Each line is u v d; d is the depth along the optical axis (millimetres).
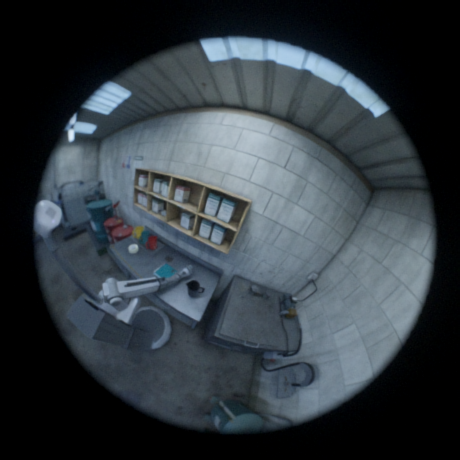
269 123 486
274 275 1056
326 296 664
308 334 571
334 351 253
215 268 1190
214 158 708
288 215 771
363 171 375
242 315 711
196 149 695
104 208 966
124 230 1096
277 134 518
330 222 684
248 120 506
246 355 901
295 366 394
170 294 739
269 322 701
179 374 436
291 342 557
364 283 362
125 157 835
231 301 805
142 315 753
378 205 358
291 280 1034
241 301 837
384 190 278
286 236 847
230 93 313
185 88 244
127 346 211
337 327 377
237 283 1062
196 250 1168
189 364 601
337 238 713
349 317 340
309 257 868
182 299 753
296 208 730
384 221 298
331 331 401
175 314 1050
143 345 383
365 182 418
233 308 748
